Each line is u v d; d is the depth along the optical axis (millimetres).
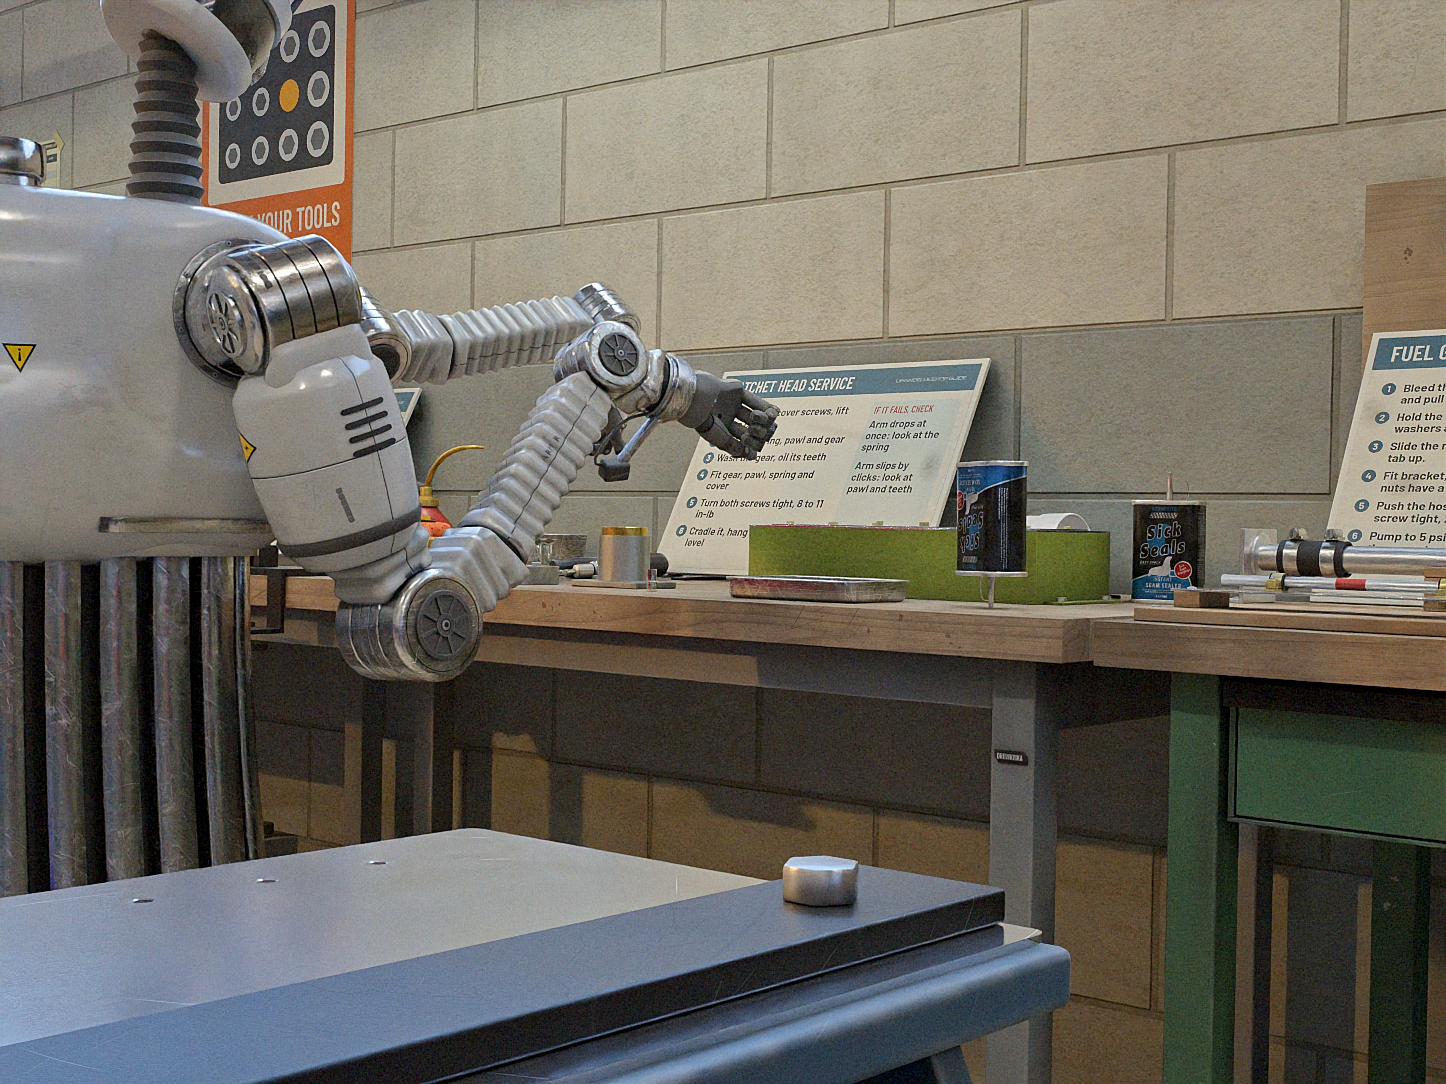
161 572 1493
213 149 3424
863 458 2351
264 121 3321
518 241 2889
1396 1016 1882
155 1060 201
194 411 1486
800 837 2523
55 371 1409
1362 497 1853
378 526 1439
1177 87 2157
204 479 1483
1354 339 2019
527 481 1600
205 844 1532
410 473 1469
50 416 1403
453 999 229
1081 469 2239
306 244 1429
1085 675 1720
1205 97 2134
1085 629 1603
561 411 1636
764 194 2564
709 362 2630
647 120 2709
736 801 2597
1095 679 1734
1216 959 1531
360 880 333
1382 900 1891
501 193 2914
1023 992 286
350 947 281
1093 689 1732
